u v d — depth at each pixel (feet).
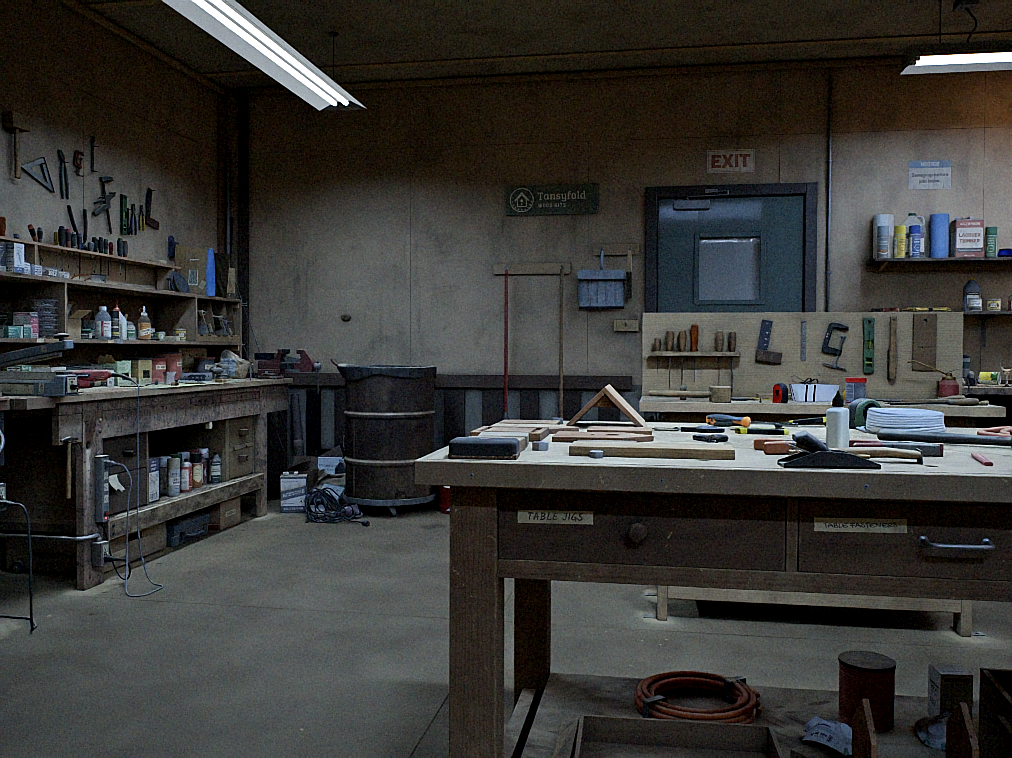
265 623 11.209
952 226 17.897
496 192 19.676
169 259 18.492
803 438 4.914
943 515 4.921
